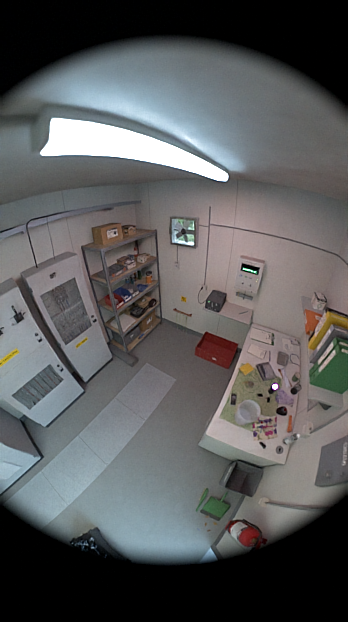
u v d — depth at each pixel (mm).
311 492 324
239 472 1157
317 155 315
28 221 1110
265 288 1878
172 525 720
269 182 1229
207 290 2400
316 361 822
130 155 405
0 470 606
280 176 850
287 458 775
